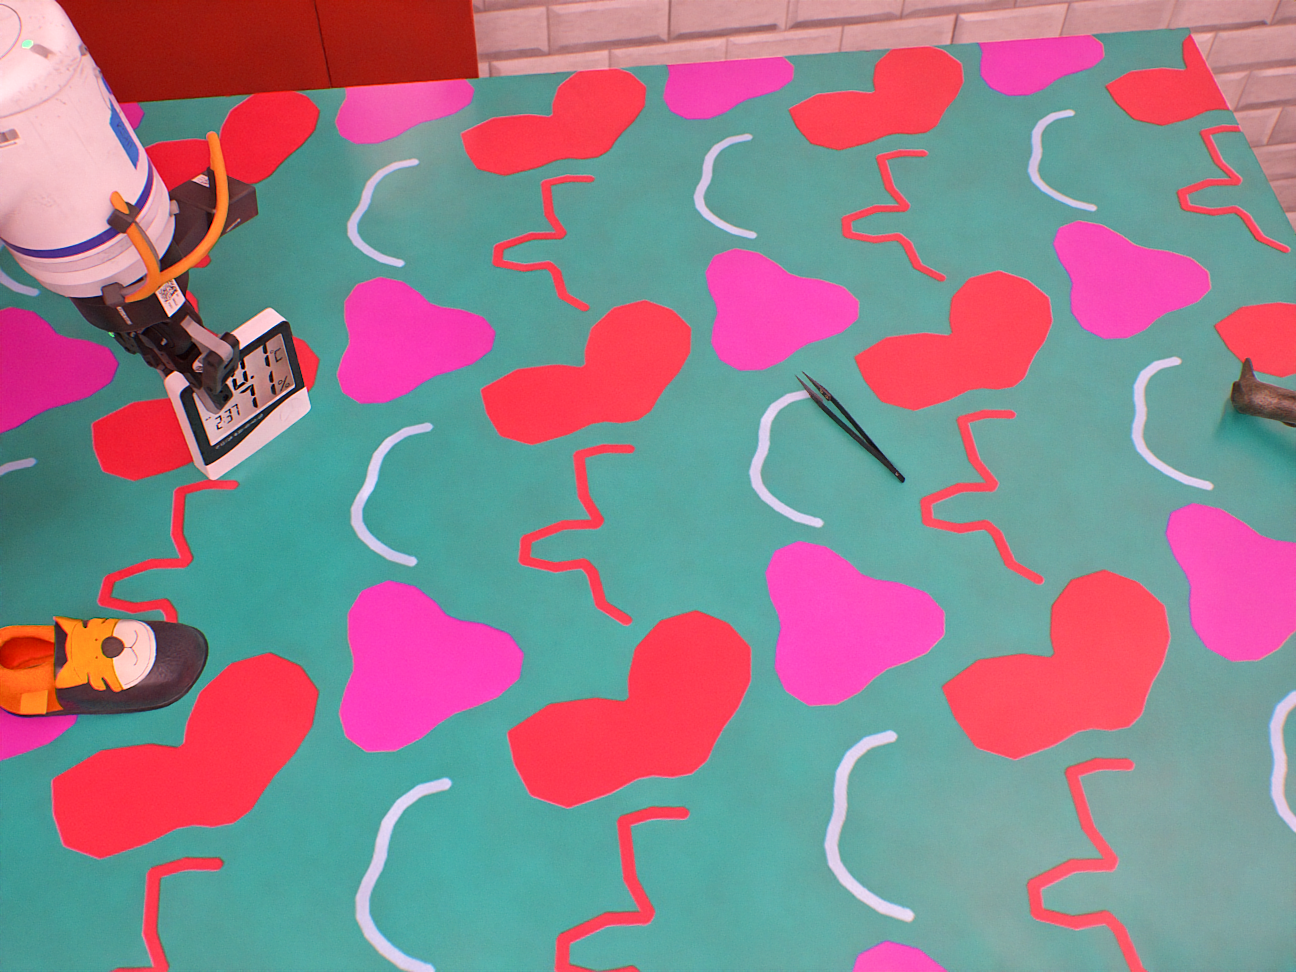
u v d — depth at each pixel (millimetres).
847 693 1076
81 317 1276
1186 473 1191
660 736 1055
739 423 1216
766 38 1955
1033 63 1479
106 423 1210
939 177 1384
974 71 1471
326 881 992
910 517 1164
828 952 967
